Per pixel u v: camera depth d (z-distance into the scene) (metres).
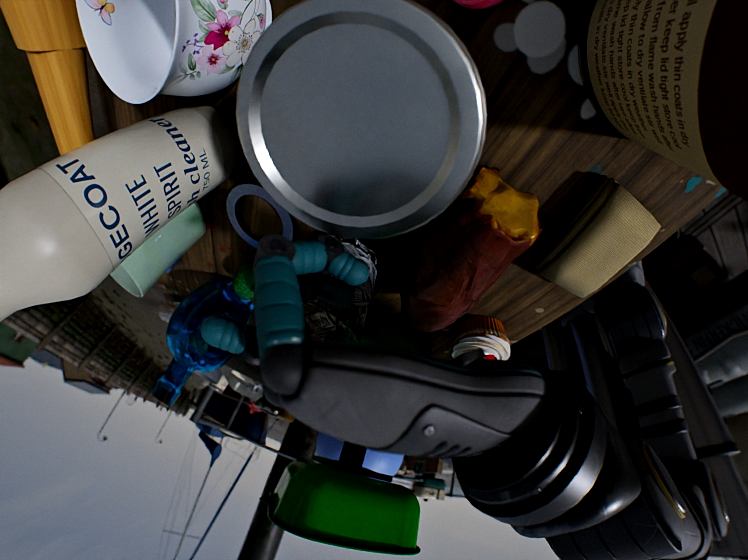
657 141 0.059
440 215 0.163
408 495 0.170
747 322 0.316
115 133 0.092
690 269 0.601
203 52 0.077
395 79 0.056
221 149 0.159
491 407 0.059
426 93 0.057
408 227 0.089
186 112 0.131
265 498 0.181
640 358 0.223
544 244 0.175
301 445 2.499
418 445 0.056
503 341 0.227
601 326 0.279
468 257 0.144
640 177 0.108
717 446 0.134
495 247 0.131
